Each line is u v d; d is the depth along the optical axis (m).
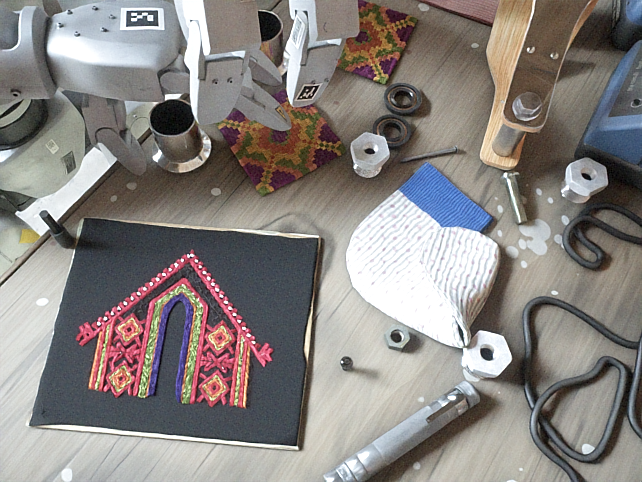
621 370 0.440
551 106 0.550
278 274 0.466
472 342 0.423
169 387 0.427
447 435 0.421
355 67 0.560
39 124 0.686
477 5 0.593
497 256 0.469
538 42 0.450
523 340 0.453
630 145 0.474
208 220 0.491
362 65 0.562
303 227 0.490
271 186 0.502
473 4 0.594
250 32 0.266
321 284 0.468
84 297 0.454
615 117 0.474
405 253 0.476
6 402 0.424
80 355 0.435
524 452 0.418
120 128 0.454
